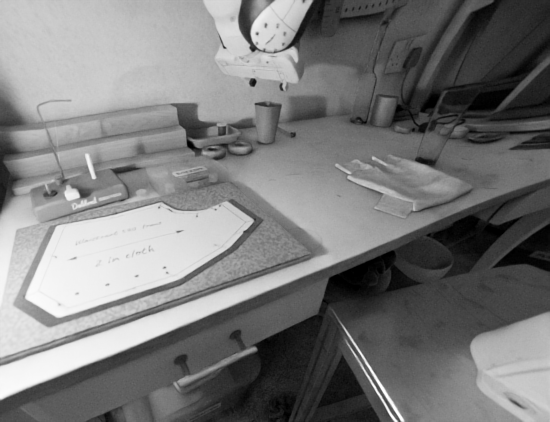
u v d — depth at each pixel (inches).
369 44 38.21
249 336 16.78
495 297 19.59
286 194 22.31
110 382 13.14
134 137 26.36
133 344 11.95
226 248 16.09
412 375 15.20
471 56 49.34
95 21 24.44
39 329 11.90
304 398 26.78
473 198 21.95
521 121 33.10
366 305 19.19
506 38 50.86
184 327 12.80
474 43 47.96
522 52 54.91
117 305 12.94
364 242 17.39
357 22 35.66
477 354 15.78
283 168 26.26
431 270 41.51
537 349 13.47
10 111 25.13
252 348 14.99
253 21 15.24
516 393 14.37
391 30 38.76
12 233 18.38
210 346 15.39
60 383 11.15
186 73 29.99
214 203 20.31
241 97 34.43
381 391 14.80
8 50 23.56
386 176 24.03
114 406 14.46
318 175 25.02
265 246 16.36
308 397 25.70
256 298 14.20
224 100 33.69
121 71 27.09
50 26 23.70
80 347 11.80
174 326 12.63
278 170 25.92
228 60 23.43
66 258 15.45
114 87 27.63
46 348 11.54
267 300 14.80
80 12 23.95
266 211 20.33
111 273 14.51
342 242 17.40
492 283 20.67
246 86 33.89
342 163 26.63
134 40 26.14
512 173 25.14
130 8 24.96
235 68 24.83
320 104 40.29
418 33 41.30
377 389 15.15
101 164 25.64
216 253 15.74
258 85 34.49
